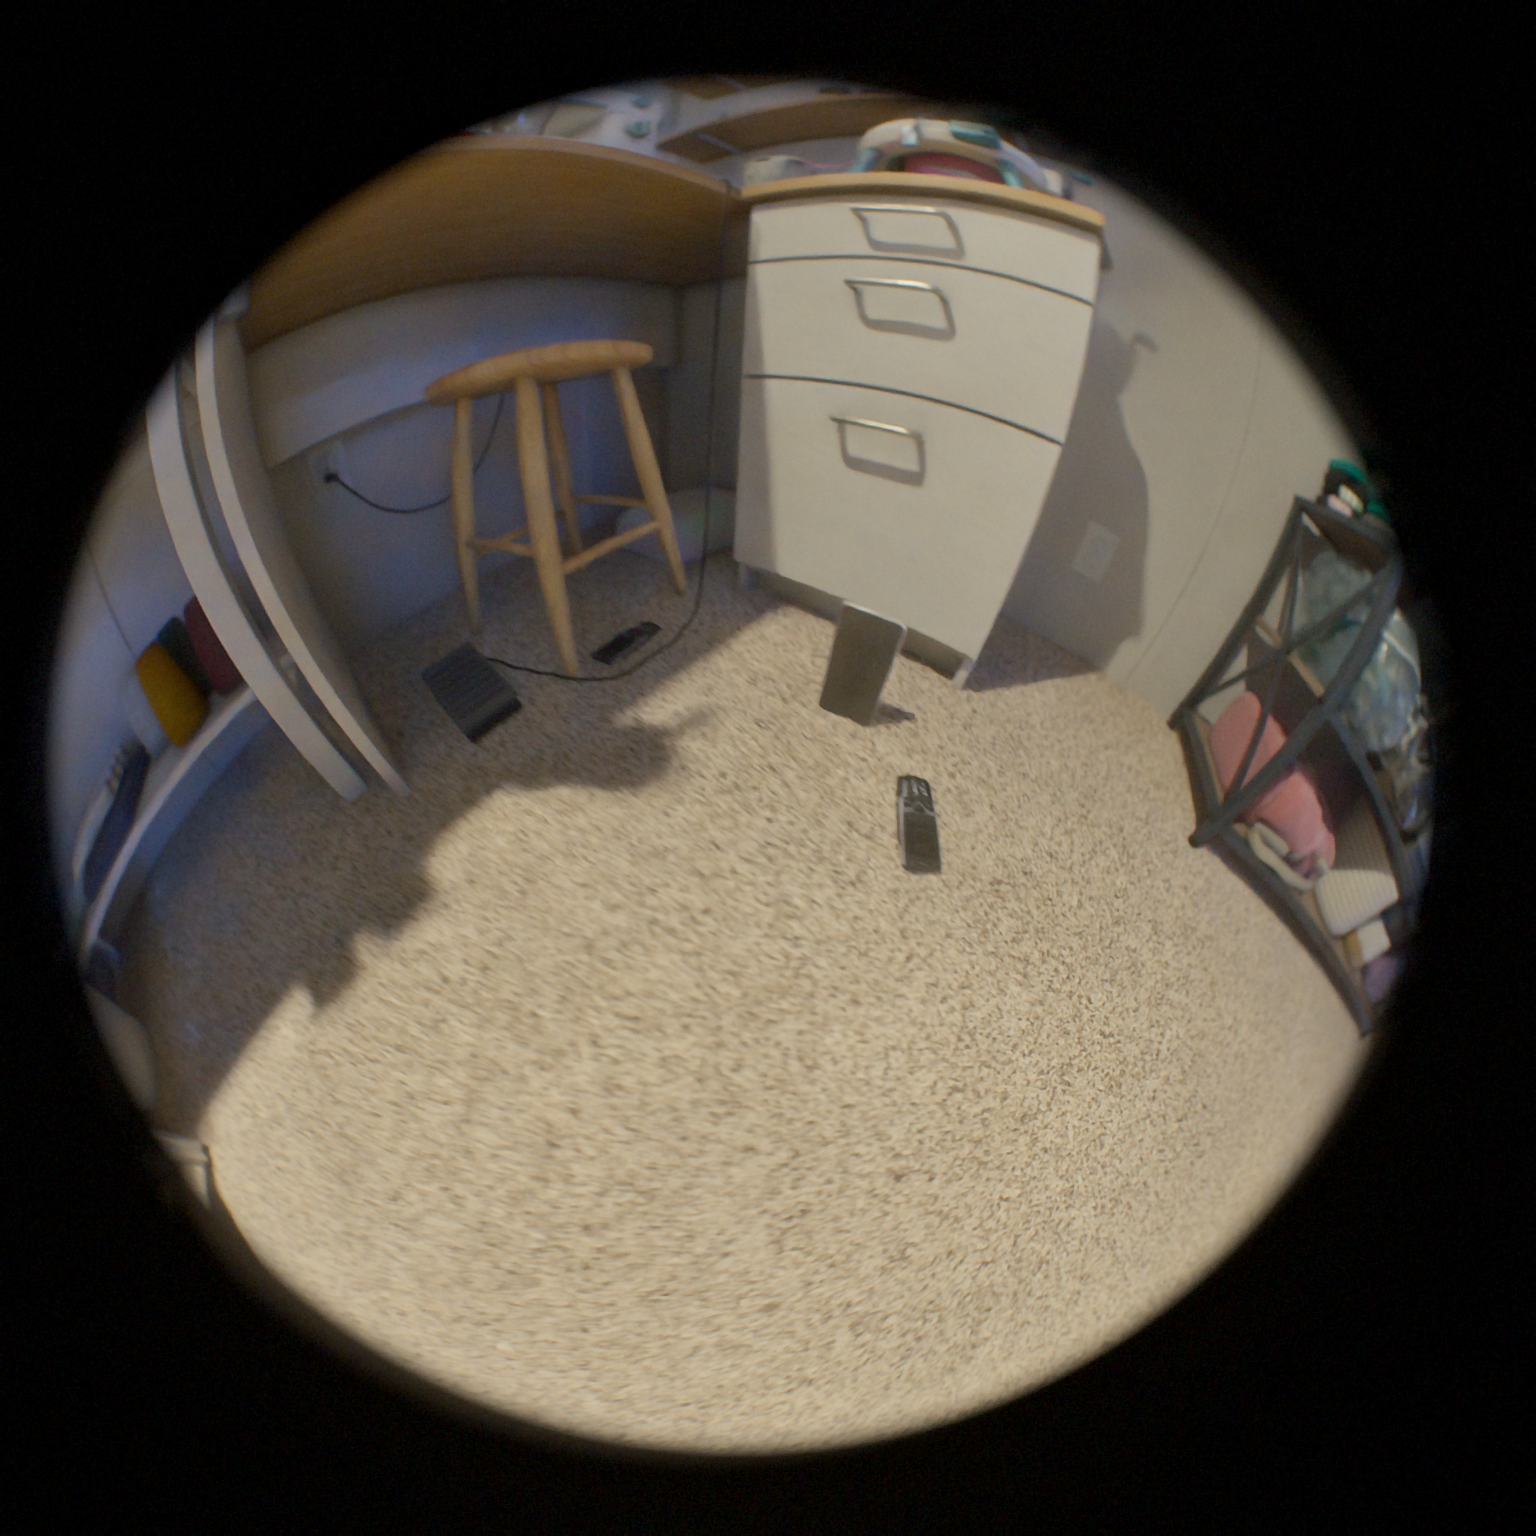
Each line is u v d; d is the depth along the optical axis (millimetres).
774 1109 248
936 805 446
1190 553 397
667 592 729
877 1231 169
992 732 528
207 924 218
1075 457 463
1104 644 655
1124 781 487
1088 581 605
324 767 339
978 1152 206
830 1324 100
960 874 391
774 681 575
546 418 480
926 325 249
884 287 231
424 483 561
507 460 683
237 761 412
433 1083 224
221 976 188
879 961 331
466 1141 197
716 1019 295
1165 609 504
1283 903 291
